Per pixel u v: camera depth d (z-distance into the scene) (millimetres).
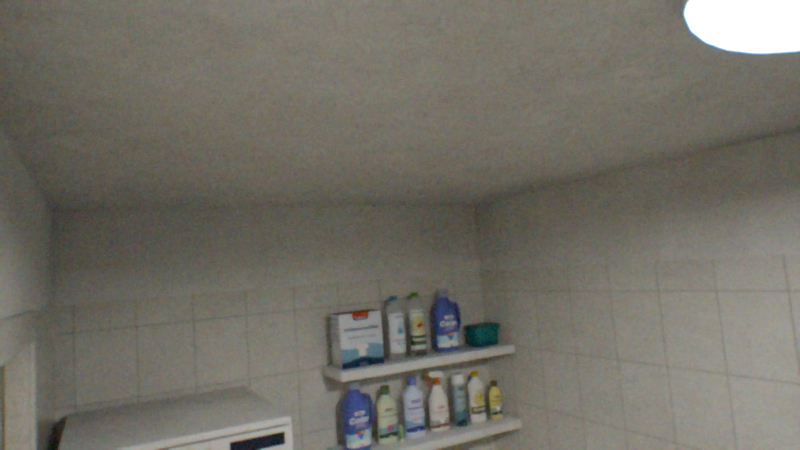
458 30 694
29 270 1292
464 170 1735
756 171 1581
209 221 2182
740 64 906
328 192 1989
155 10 588
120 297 2009
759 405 1589
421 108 1023
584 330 2158
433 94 945
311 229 2371
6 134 994
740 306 1630
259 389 2194
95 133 1029
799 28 548
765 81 1013
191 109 929
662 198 1847
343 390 2352
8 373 1203
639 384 1943
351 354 2208
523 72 868
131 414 1779
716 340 1696
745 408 1624
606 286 2060
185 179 1544
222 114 970
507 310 2564
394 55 760
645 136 1422
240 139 1151
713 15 570
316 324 2332
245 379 2174
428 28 682
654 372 1889
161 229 2098
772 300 1552
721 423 1688
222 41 676
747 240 1608
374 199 2279
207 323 2134
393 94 929
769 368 1563
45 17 585
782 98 1143
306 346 2301
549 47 772
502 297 2594
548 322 2331
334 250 2407
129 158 1246
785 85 1049
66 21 597
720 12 561
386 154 1408
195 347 2104
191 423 1607
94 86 793
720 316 1683
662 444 1868
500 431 2416
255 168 1463
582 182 2150
